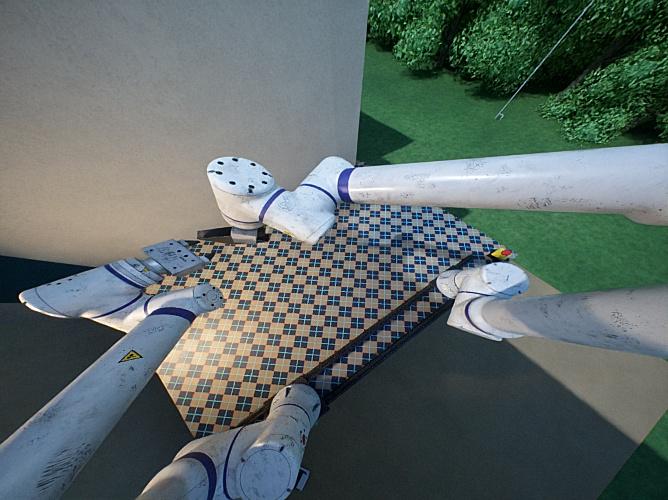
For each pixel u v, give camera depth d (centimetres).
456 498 113.7
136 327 33.2
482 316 49.9
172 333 34.6
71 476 18.9
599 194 17.8
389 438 125.6
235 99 63.8
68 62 41.8
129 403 25.5
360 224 105.9
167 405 117.8
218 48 51.9
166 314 36.6
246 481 41.9
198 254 100.0
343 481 117.6
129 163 63.4
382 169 28.7
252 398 73.5
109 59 44.2
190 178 79.0
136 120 55.4
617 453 120.5
